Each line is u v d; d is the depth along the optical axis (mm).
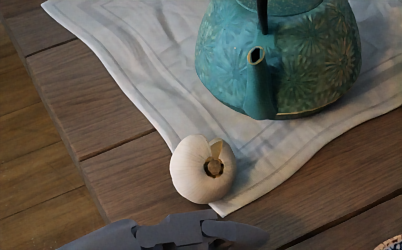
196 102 662
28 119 1824
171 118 647
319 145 609
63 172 1677
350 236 539
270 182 583
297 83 581
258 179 586
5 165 1706
